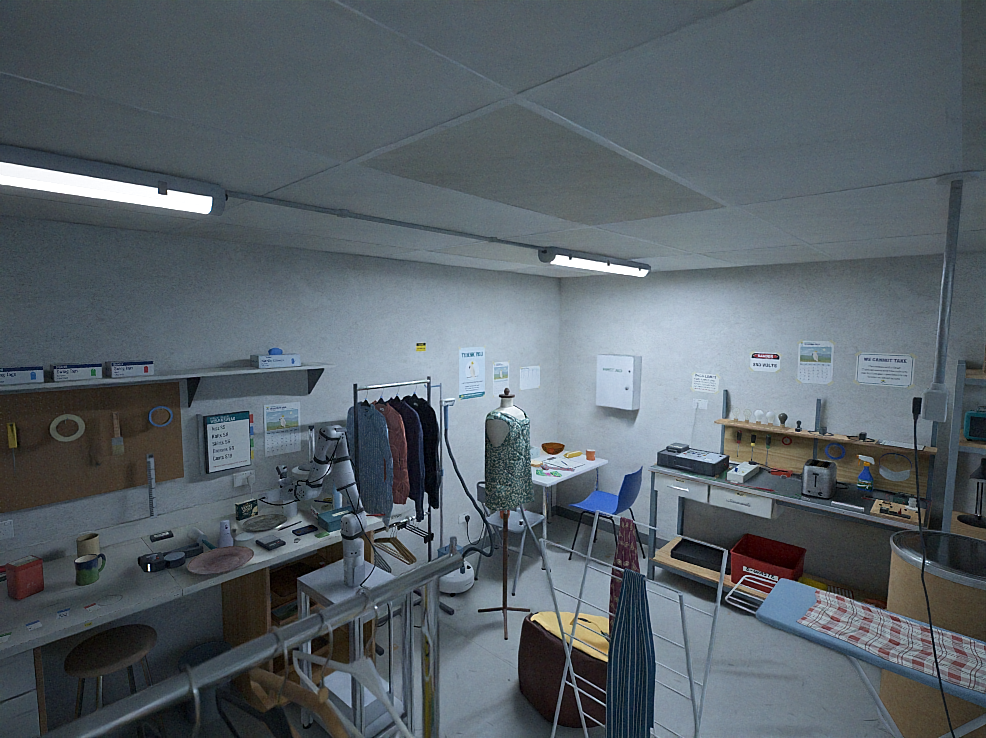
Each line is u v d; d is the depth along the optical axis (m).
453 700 2.604
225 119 1.049
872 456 3.249
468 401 4.081
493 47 0.763
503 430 3.016
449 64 0.810
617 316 4.486
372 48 0.769
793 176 1.429
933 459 3.037
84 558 2.063
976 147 1.181
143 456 2.446
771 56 0.783
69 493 2.250
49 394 2.177
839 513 2.901
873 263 3.209
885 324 3.187
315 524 2.633
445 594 3.606
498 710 2.540
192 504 2.640
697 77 0.852
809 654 2.986
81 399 2.258
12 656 1.676
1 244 2.053
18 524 2.149
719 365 3.905
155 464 2.485
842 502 3.013
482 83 0.874
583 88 0.896
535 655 2.483
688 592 3.657
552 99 0.942
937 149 1.197
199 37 0.742
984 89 0.888
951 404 2.996
